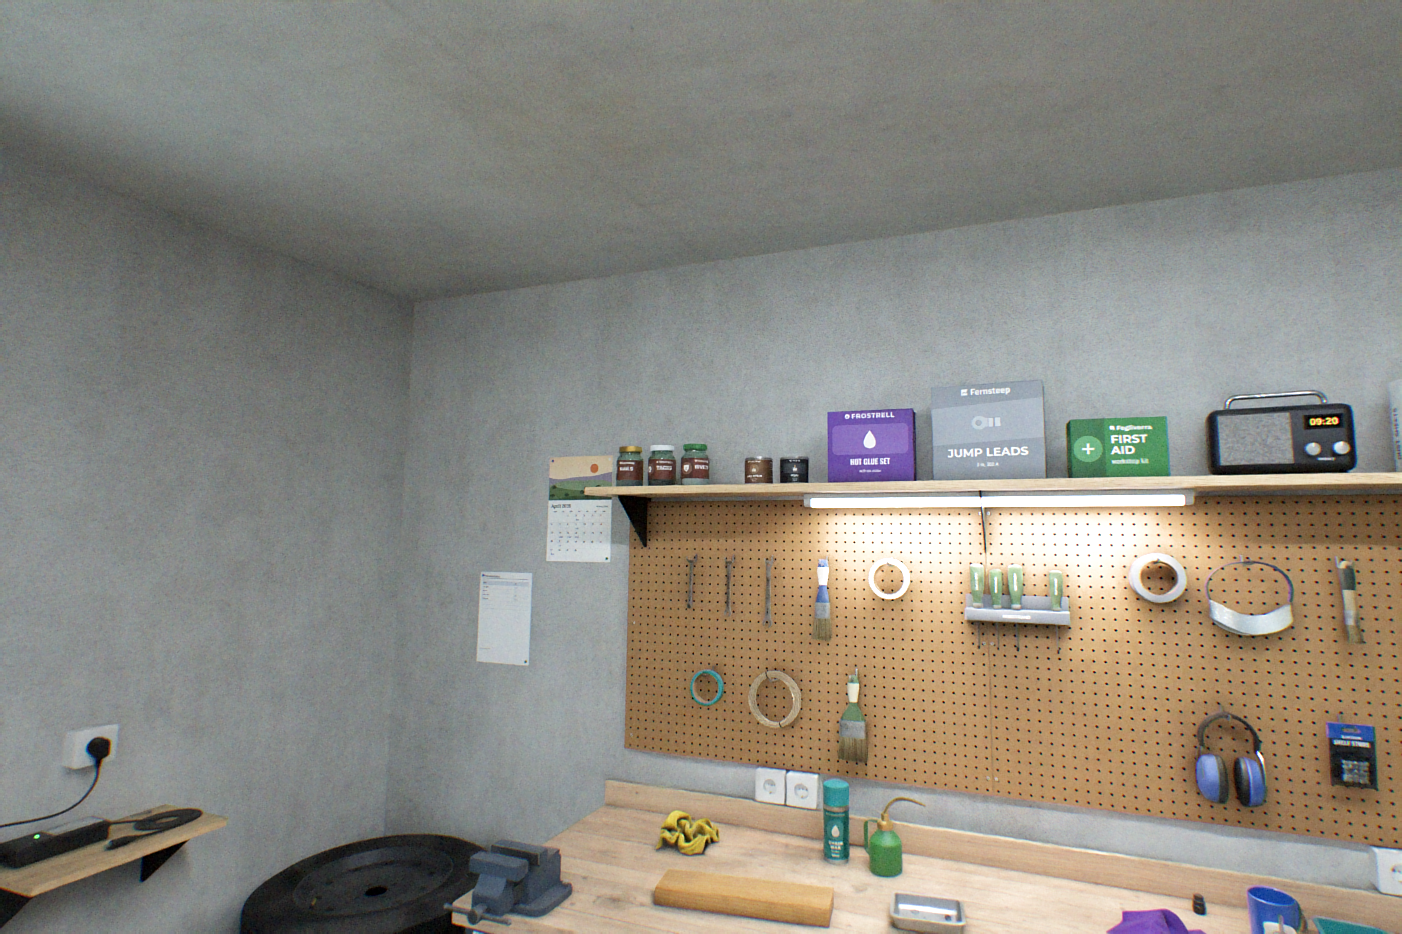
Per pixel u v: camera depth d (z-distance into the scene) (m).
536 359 2.478
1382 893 1.510
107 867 1.556
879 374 2.046
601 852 1.838
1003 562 1.855
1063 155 1.622
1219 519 1.696
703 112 1.463
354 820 2.395
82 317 1.747
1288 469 1.554
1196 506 1.715
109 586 1.780
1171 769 1.678
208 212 1.943
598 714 2.251
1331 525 1.618
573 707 2.285
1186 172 1.695
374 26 1.218
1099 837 1.736
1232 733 1.643
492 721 2.388
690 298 2.289
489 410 2.527
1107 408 1.828
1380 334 1.643
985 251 1.977
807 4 1.161
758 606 2.077
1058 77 1.344
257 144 1.596
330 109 1.461
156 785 1.860
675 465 2.088
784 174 1.716
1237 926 1.510
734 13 1.183
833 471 1.887
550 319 2.475
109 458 1.789
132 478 1.833
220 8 1.178
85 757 1.686
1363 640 1.530
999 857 1.767
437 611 2.516
